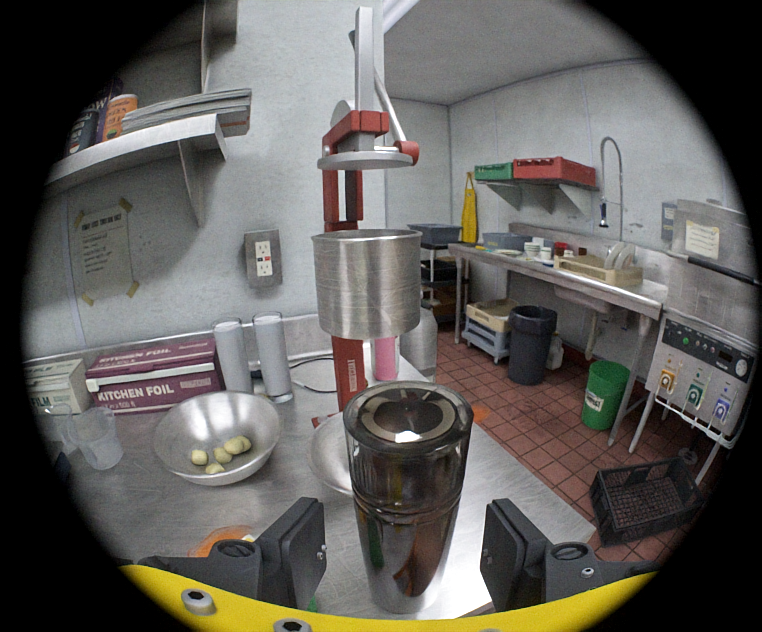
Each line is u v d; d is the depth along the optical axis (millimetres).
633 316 2033
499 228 3370
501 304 3133
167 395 575
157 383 561
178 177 631
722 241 844
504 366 2701
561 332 2784
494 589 70
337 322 346
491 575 77
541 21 1278
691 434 1443
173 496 370
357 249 315
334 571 297
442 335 3388
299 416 608
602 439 1669
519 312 2489
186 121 379
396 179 3748
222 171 673
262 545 63
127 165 530
